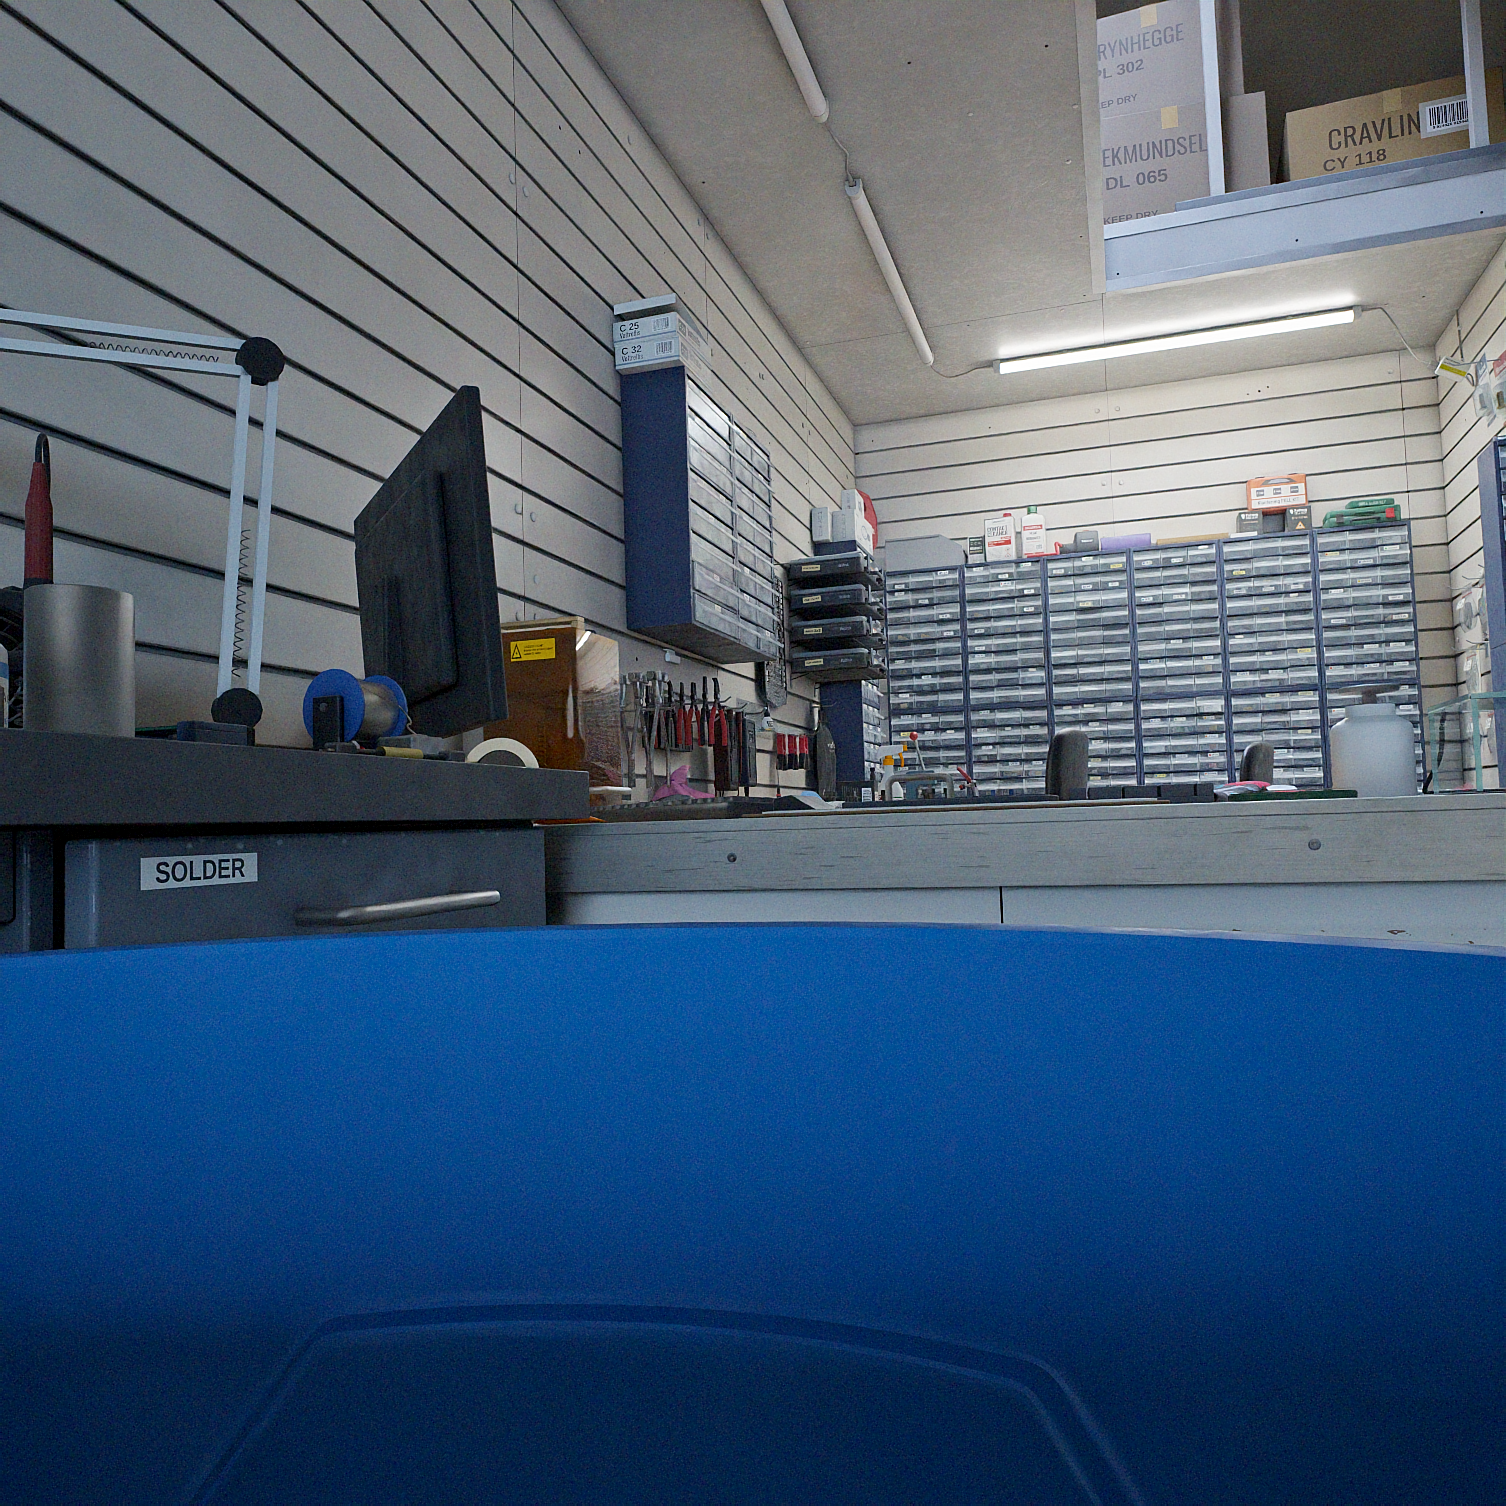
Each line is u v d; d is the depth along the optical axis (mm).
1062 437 4444
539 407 2100
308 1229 378
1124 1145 317
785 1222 368
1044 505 4464
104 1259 359
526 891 812
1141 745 4162
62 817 441
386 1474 361
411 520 1128
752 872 877
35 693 522
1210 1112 301
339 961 387
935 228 3145
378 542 1256
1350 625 3974
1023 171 2880
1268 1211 289
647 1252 379
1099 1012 324
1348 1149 275
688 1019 382
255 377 957
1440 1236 258
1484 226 3243
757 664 3298
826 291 3498
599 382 2355
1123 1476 312
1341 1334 275
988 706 4338
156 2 1279
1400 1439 264
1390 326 3885
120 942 484
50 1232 354
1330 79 4221
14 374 1090
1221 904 806
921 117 2645
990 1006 343
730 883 882
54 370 1132
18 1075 354
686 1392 358
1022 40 2393
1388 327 3893
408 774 656
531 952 391
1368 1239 271
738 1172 374
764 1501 349
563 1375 364
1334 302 3686
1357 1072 274
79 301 1164
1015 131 2711
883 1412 336
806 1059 369
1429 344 4048
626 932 389
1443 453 4019
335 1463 359
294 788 565
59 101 1152
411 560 1139
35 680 522
